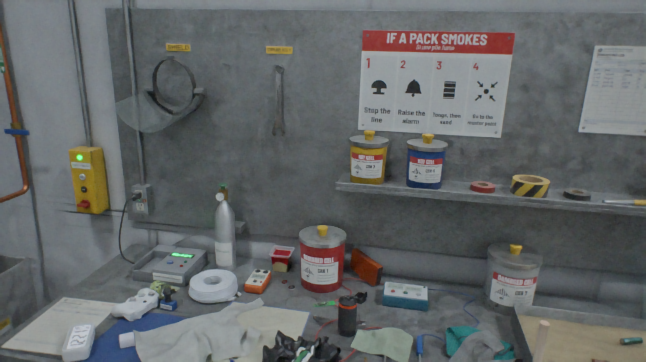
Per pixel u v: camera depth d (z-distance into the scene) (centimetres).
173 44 173.8
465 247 173.6
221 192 175.0
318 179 177.9
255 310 157.9
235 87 174.0
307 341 140.6
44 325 147.4
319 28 161.3
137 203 192.6
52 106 195.4
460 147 163.2
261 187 183.9
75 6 180.1
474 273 178.0
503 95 155.0
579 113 152.0
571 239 164.5
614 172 155.1
